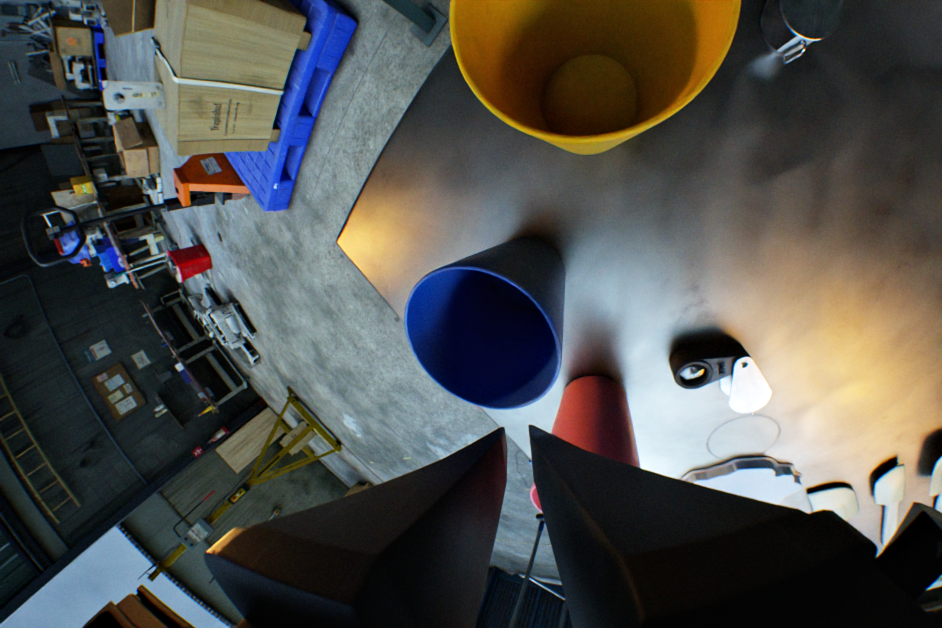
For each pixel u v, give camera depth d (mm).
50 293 2107
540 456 60
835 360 111
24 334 1678
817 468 142
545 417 248
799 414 136
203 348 3883
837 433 124
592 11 72
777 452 156
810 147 79
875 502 113
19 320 1649
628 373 188
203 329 4005
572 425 160
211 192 1233
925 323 68
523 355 145
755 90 80
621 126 116
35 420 1532
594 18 76
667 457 209
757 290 123
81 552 1327
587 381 196
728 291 132
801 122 76
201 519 1611
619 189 135
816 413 129
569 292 179
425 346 129
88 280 2651
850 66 51
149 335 3241
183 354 3580
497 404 119
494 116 142
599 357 192
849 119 62
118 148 1706
